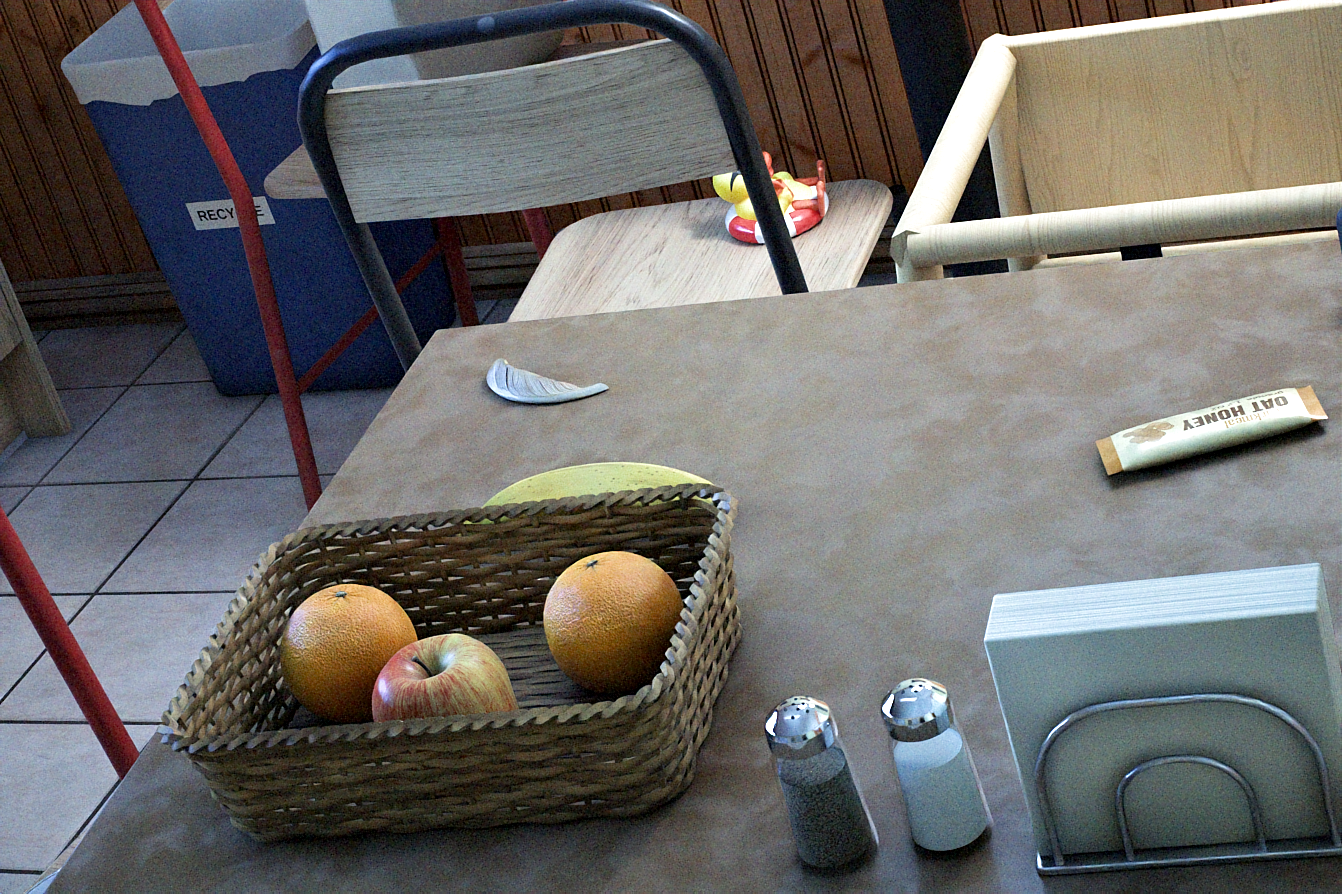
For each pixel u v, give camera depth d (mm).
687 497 1536
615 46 3195
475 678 1457
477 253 3777
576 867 1400
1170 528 1520
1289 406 1569
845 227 2625
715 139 2248
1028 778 1282
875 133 3466
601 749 1396
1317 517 1491
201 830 1518
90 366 3965
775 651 1520
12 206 4035
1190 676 1233
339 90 2315
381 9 2899
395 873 1437
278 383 3217
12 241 4072
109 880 1500
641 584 1484
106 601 3354
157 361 3918
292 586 1612
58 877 1515
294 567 1614
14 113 3941
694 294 2588
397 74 2936
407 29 2252
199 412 3738
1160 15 3246
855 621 1524
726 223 2667
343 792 1452
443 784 1435
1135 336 1712
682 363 1841
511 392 1854
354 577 1615
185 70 3037
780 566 1593
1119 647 1233
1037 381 1696
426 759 1425
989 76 2180
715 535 1489
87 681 2088
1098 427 1631
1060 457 1614
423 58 2924
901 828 1358
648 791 1415
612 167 2273
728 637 1510
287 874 1461
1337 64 2150
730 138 2245
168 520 3492
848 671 1485
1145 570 1492
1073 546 1530
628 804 1419
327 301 3596
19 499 3659
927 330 1790
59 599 3390
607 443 1773
